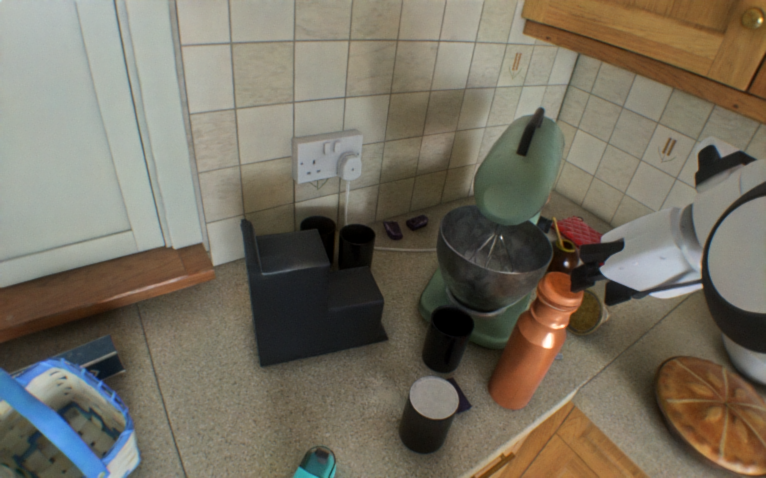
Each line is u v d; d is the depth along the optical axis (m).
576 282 0.488
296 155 0.800
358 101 0.840
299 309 0.631
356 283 0.711
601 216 1.251
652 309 0.940
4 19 0.462
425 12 0.805
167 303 0.763
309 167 0.826
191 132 0.683
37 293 0.639
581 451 0.809
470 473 0.600
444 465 0.592
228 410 0.613
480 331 0.764
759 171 0.281
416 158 1.030
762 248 0.185
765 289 0.181
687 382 0.685
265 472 0.548
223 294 0.804
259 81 0.699
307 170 0.827
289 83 0.733
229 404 0.622
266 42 0.668
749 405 0.658
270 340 0.651
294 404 0.639
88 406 0.540
